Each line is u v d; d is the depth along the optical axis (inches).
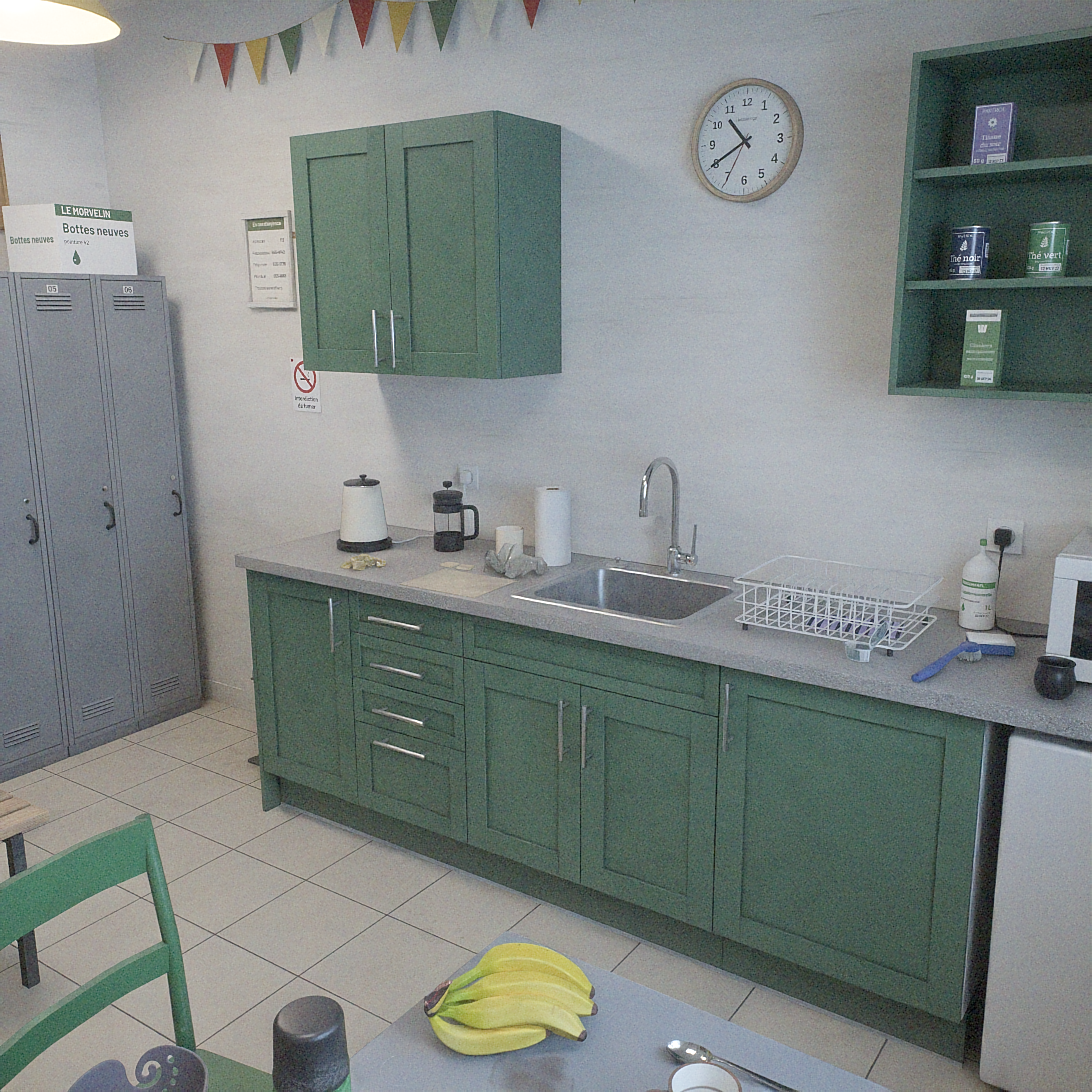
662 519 124.46
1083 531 93.48
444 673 118.33
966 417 102.93
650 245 118.72
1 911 60.87
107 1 158.40
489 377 118.81
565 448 130.47
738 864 100.46
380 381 146.07
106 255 156.63
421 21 130.84
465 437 139.27
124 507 161.17
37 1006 103.33
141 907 119.68
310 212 129.97
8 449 145.50
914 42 99.49
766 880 99.40
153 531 165.84
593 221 122.30
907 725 88.39
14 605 148.91
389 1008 102.17
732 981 105.86
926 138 92.56
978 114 90.22
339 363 131.81
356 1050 96.58
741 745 97.82
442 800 122.31
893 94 101.33
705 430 119.10
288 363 155.87
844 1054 95.80
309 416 155.45
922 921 91.29
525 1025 53.72
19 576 148.98
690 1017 56.59
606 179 120.34
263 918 117.20
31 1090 92.52
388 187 122.00
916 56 88.65
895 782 90.27
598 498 129.07
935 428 104.77
